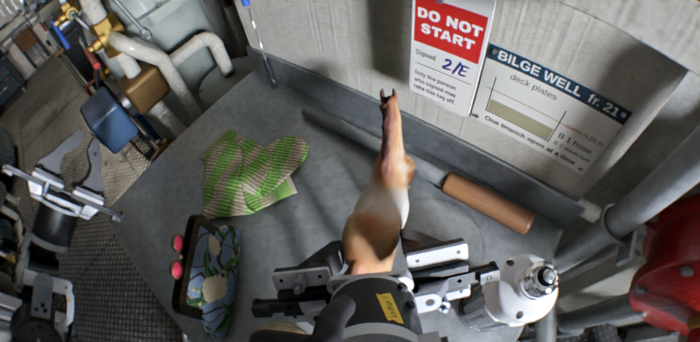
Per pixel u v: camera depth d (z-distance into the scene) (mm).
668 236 214
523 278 196
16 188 1643
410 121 419
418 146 450
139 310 1129
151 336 1060
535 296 186
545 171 325
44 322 205
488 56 271
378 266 255
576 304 503
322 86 492
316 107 495
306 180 442
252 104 542
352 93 455
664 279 191
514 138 323
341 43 392
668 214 219
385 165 291
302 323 329
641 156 456
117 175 1604
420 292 182
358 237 260
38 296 208
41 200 244
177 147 502
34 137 1989
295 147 471
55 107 2203
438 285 189
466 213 392
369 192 293
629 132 215
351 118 501
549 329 359
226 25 1127
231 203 406
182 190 449
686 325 182
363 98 448
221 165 459
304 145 472
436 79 290
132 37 563
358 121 496
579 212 322
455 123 372
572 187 310
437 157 440
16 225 1345
